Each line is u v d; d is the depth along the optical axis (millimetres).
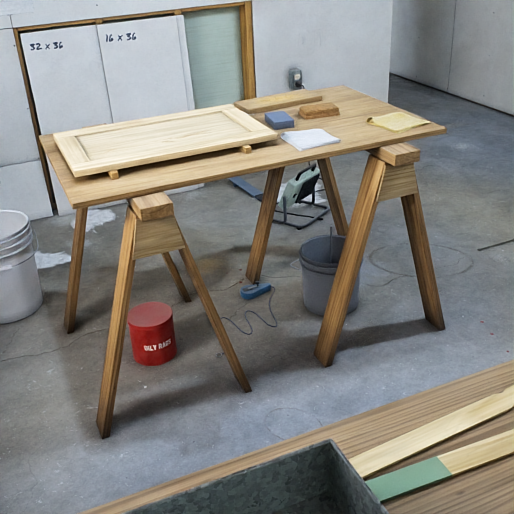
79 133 2099
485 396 836
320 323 2505
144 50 3367
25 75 3233
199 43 3591
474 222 3183
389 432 790
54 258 3074
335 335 2224
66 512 1786
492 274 2754
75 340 2489
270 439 1986
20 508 1806
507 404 817
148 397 2182
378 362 2282
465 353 2301
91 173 1825
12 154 3354
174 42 3411
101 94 3368
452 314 2513
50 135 2222
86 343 2469
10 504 1819
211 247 3095
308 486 702
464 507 689
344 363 2286
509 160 3864
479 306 2551
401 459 749
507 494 701
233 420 2066
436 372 2219
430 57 5238
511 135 4240
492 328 2421
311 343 2397
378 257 2930
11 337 2528
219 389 2199
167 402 2156
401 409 824
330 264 2415
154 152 1904
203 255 3029
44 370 2338
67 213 3500
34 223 3431
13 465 1946
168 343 2319
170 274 2891
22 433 2063
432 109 4817
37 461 1956
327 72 3861
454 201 3405
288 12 3613
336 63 3859
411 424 800
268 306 2627
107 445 1999
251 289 2686
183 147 1930
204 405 2134
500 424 792
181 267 2941
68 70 3270
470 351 2309
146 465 1920
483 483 716
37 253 3128
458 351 2313
